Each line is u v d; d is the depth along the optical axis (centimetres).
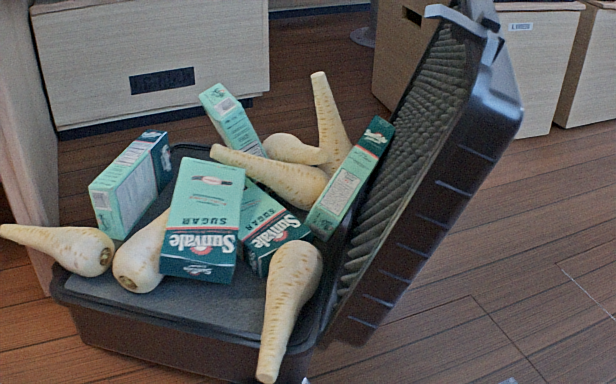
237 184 71.6
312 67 169.1
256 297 66.5
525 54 116.4
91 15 110.1
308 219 72.5
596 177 119.5
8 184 70.8
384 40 137.4
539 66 119.9
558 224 104.2
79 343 76.7
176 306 64.8
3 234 70.2
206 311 64.3
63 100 117.9
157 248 64.8
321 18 214.5
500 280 90.7
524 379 73.3
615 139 136.0
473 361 76.2
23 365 72.4
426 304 85.9
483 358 76.7
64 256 64.9
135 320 62.6
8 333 77.1
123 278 63.5
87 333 70.2
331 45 187.1
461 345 78.8
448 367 75.4
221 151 72.9
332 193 69.0
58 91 116.2
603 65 129.4
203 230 64.5
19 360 73.1
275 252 68.6
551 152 128.6
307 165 79.2
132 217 75.8
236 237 65.4
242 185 71.9
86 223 100.8
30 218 74.4
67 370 72.4
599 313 83.9
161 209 81.1
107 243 66.9
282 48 183.3
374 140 73.4
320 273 65.2
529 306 85.5
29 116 88.8
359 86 157.5
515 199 111.2
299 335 61.7
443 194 44.2
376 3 184.3
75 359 74.2
